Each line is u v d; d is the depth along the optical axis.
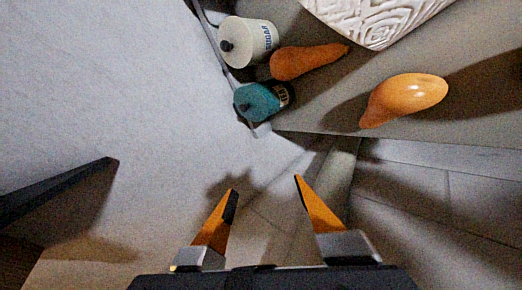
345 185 0.367
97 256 0.240
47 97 0.178
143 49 0.229
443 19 0.148
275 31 0.251
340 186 0.359
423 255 0.258
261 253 0.326
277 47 0.269
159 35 0.238
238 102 0.306
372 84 0.220
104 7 0.194
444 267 0.239
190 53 0.275
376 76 0.211
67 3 0.174
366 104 0.243
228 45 0.232
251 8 0.260
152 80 0.244
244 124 0.399
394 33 0.119
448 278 0.227
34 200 0.135
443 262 0.245
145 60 0.233
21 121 0.169
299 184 0.098
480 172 0.373
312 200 0.081
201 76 0.297
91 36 0.191
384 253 0.274
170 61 0.256
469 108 0.176
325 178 0.390
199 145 0.323
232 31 0.228
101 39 0.198
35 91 0.171
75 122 0.196
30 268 0.168
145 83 0.238
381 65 0.200
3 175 0.168
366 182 0.432
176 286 0.052
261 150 0.470
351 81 0.235
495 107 0.163
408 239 0.284
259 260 0.315
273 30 0.248
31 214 0.187
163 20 0.238
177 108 0.278
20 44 0.159
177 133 0.287
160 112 0.261
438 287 0.222
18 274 0.156
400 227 0.306
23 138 0.172
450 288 0.218
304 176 0.523
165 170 0.285
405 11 0.102
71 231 0.214
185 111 0.289
